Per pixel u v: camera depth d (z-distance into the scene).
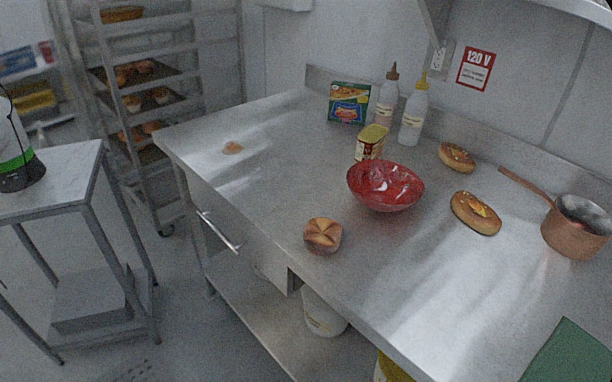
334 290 0.538
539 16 0.663
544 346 0.450
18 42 2.576
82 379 1.146
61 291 1.193
